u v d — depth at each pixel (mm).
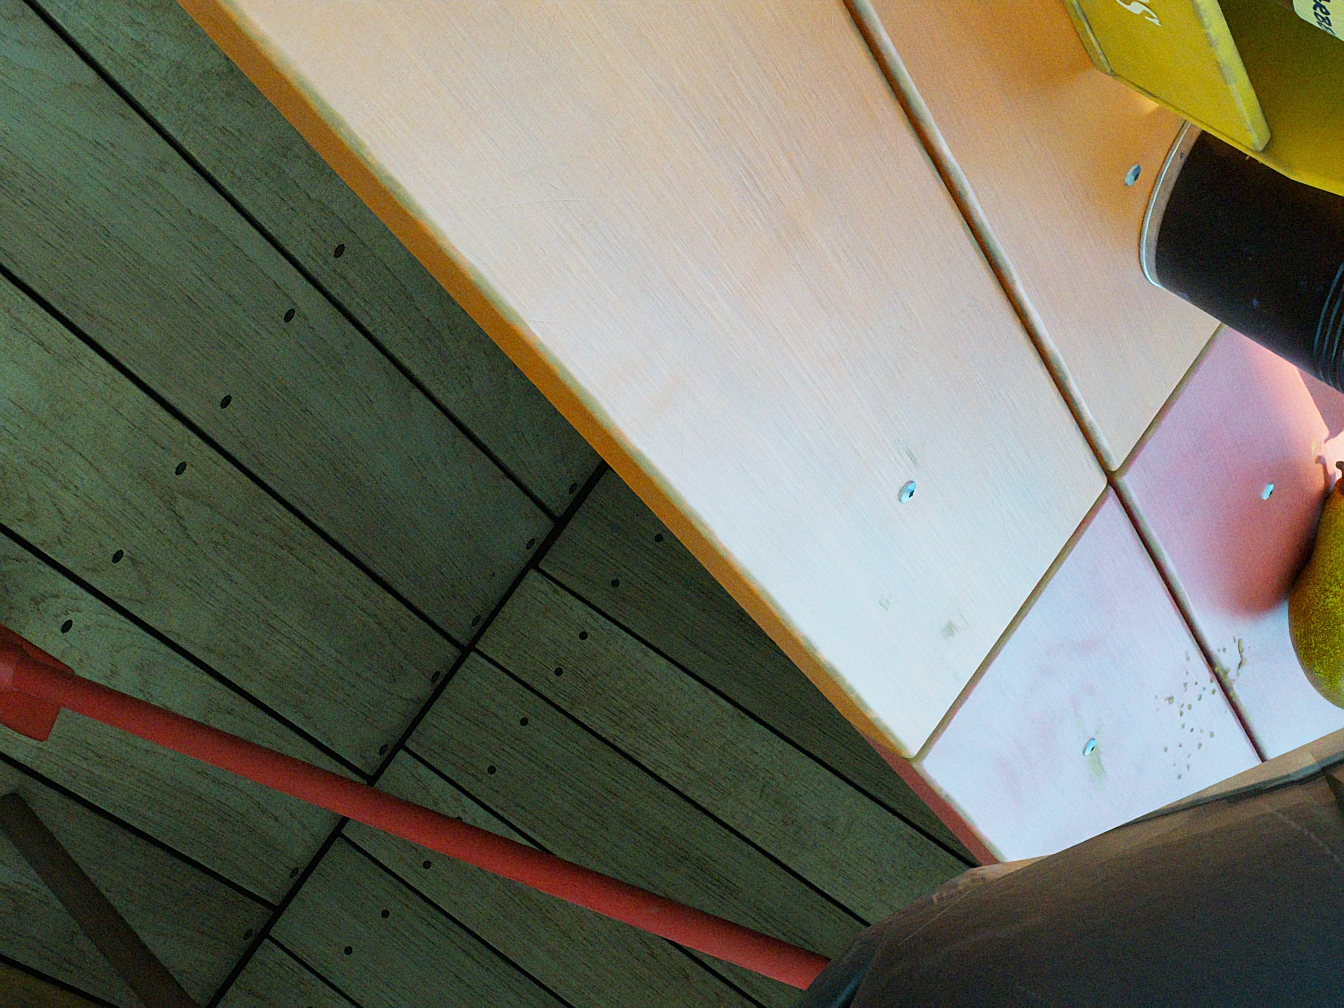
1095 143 1126
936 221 1061
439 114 815
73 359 2414
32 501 2462
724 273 969
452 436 2885
